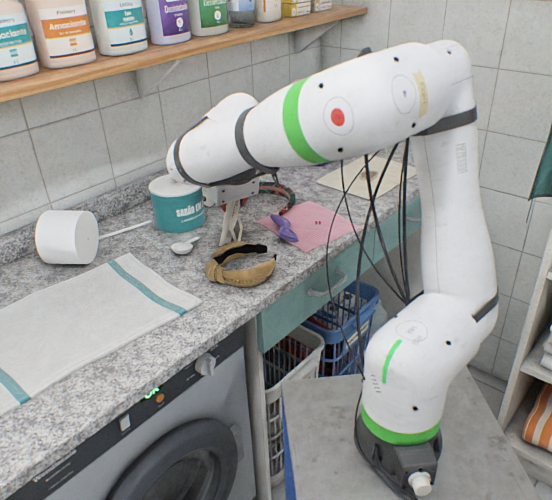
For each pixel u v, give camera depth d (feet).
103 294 3.981
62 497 3.332
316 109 2.289
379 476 2.936
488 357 7.135
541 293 4.805
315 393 3.461
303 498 2.837
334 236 4.632
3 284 4.154
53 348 3.483
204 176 3.198
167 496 5.037
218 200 4.083
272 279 4.113
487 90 5.650
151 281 4.105
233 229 4.796
